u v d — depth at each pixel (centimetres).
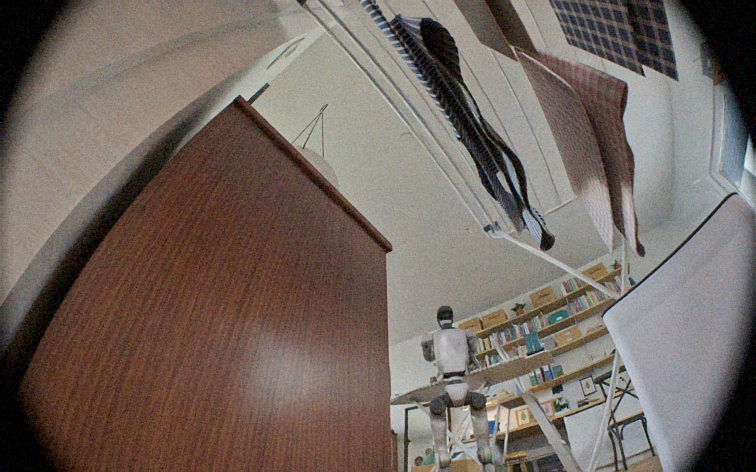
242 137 35.2
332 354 31.9
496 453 277.7
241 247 28.1
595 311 325.7
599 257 370.3
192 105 26.1
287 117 247.3
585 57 195.1
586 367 284.1
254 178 34.1
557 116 57.1
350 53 60.1
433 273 389.9
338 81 226.3
